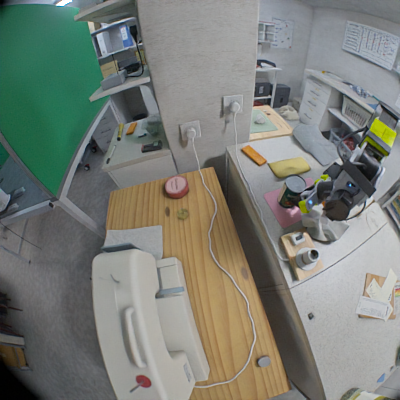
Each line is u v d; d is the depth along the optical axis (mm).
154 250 532
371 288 296
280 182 578
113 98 1631
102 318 170
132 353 129
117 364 119
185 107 582
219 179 983
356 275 340
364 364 135
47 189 455
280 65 2275
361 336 210
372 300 270
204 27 364
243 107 647
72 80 630
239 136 767
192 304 419
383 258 347
